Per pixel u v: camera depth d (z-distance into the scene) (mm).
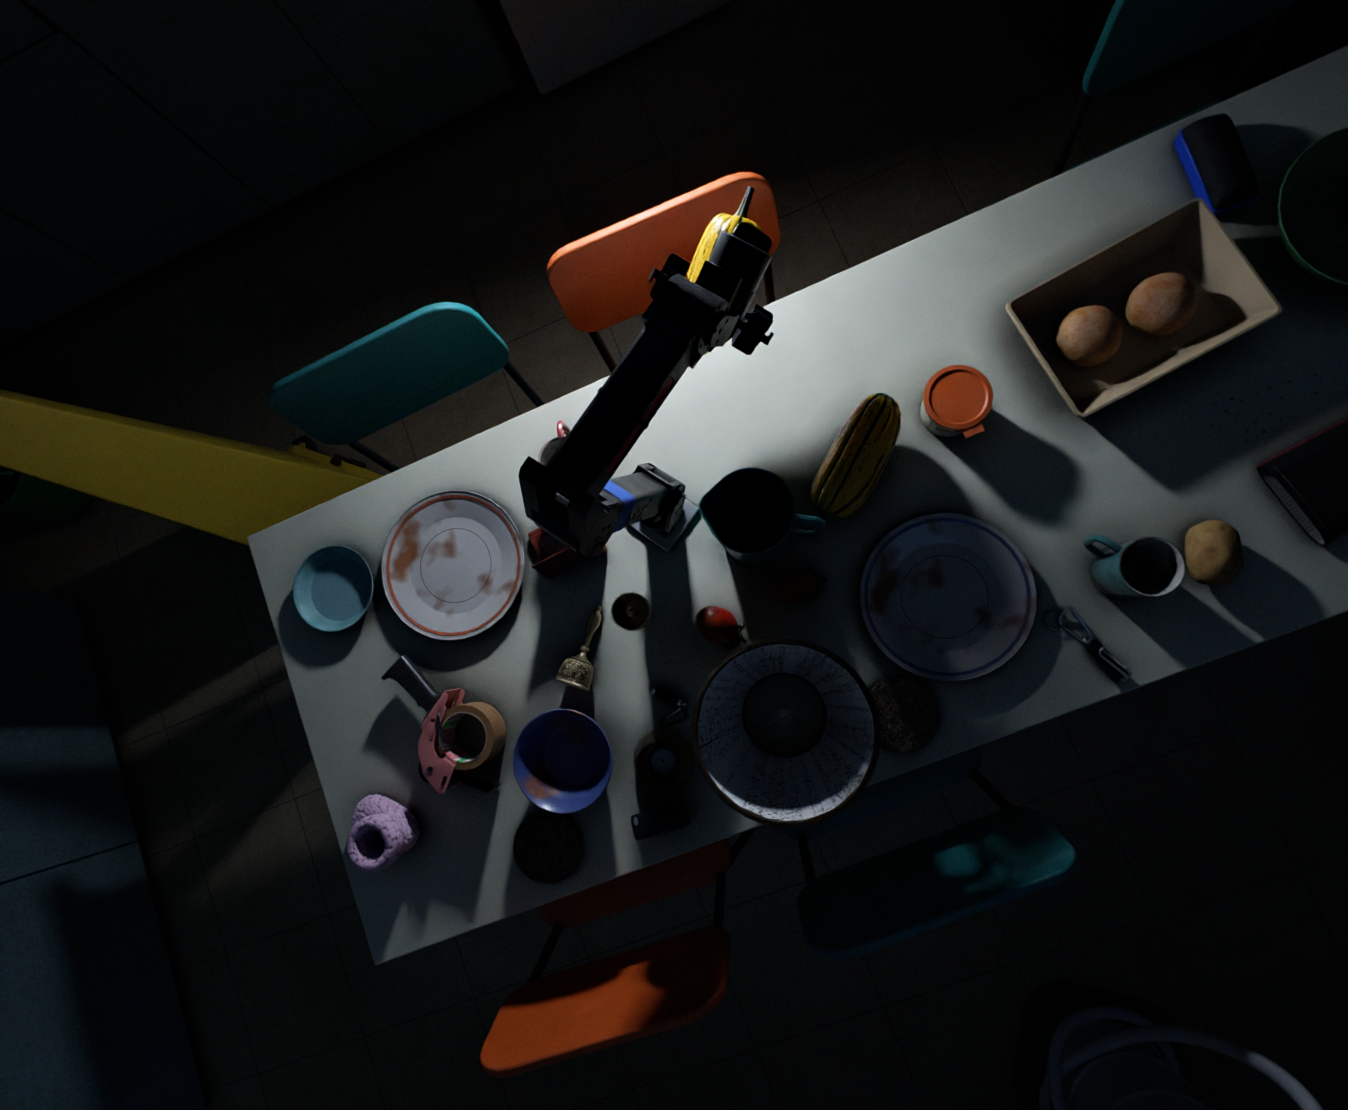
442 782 1086
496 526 1167
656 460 1150
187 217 1997
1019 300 1033
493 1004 1846
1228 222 1051
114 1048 1721
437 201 2112
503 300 2046
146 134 1735
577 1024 1019
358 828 1062
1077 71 1828
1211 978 1603
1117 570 944
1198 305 1042
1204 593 1005
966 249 1107
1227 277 1012
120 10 1473
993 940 1680
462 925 1121
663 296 724
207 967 1978
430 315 1128
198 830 2025
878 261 1126
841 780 913
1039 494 1053
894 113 1923
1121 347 1053
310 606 1209
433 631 1159
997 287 1094
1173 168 1071
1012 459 1064
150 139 1750
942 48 1921
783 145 1963
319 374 1154
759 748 1070
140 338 2225
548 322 2017
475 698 1156
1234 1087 1575
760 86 1991
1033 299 1044
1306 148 1045
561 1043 989
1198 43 1164
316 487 1698
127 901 1887
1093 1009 1546
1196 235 1025
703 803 1083
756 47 2004
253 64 1672
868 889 1044
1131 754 1675
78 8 1443
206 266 2214
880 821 1746
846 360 1118
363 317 2111
